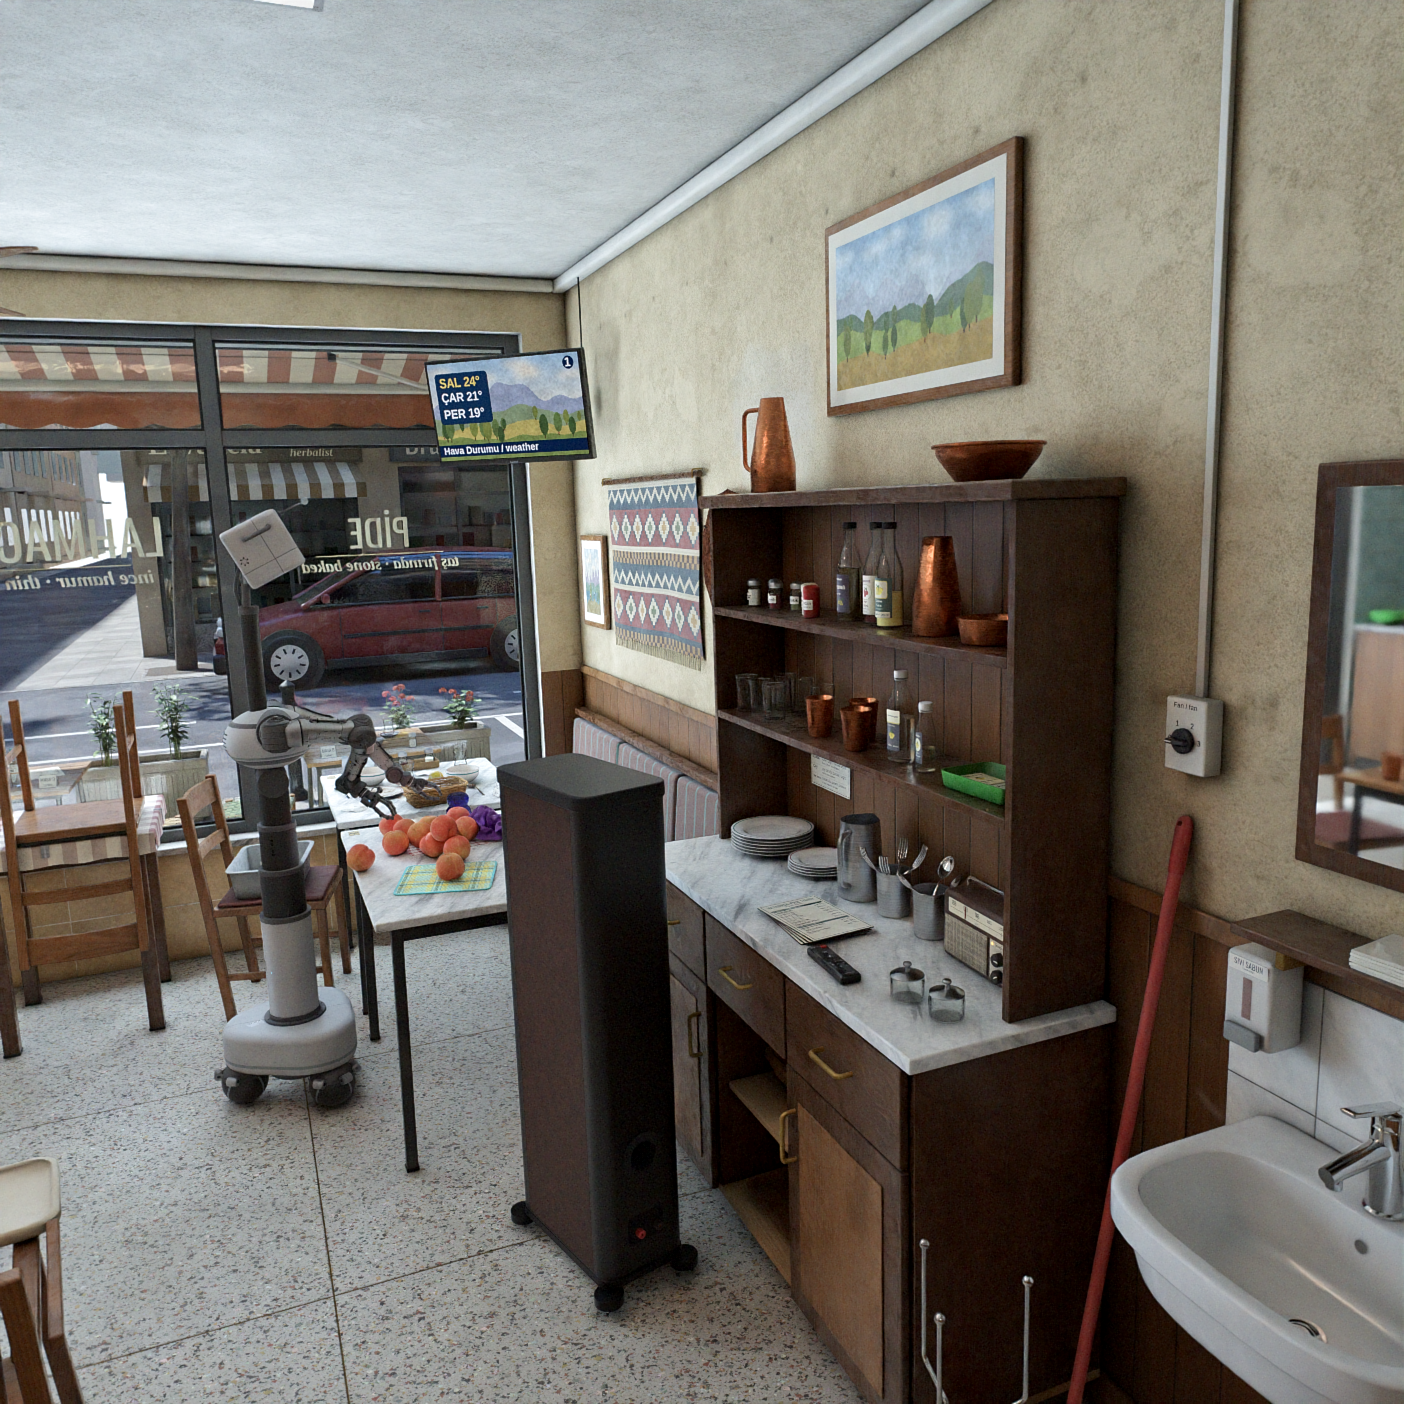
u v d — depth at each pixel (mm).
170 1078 3713
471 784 4441
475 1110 3453
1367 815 1565
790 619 2691
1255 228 1671
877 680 2740
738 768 3188
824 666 2983
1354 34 1502
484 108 2769
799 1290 2417
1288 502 1663
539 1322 2542
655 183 3455
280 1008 3496
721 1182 2858
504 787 2646
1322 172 1564
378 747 3760
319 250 4180
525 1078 2758
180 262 4262
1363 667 1550
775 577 3147
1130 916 2048
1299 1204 1614
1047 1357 2158
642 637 4319
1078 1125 2102
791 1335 2477
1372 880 1569
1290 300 1628
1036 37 2059
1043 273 2101
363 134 2929
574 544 5085
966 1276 2046
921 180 2425
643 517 4183
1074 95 1985
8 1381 1675
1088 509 1930
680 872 2923
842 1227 2189
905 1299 2012
